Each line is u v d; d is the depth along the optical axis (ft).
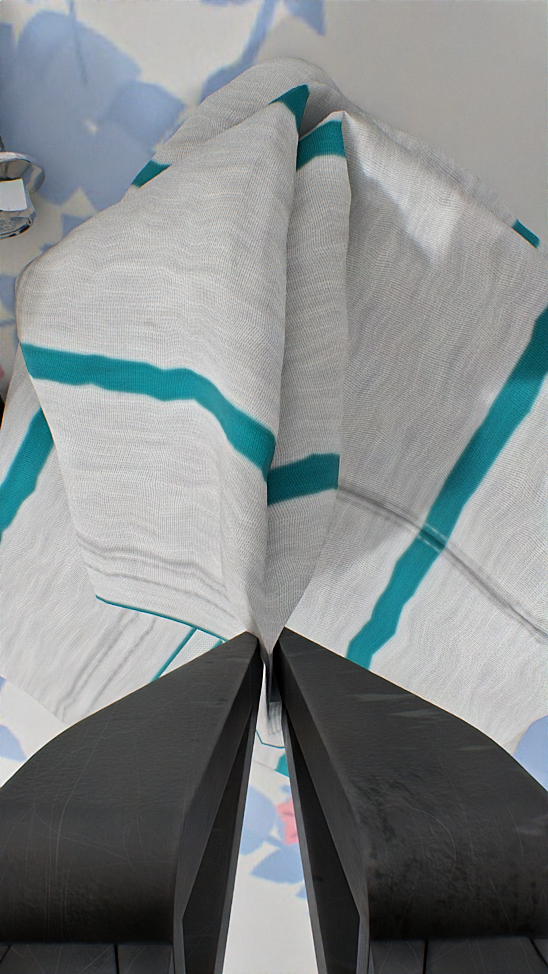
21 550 0.657
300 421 0.476
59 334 0.536
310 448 0.472
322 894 0.327
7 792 0.237
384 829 0.222
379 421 0.559
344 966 0.304
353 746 0.275
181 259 0.476
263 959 0.802
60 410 0.548
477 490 0.548
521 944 0.213
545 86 0.541
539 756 0.694
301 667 0.373
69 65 0.576
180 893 0.222
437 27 0.539
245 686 0.372
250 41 0.556
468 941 0.214
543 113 0.546
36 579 0.675
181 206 0.474
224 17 0.553
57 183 0.601
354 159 0.485
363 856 0.216
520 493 0.529
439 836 0.220
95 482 0.558
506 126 0.551
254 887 0.777
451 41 0.540
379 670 0.636
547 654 0.550
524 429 0.522
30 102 0.587
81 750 0.270
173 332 0.499
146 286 0.499
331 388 0.481
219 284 0.452
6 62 0.580
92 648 0.691
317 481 0.469
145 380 0.525
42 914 0.212
